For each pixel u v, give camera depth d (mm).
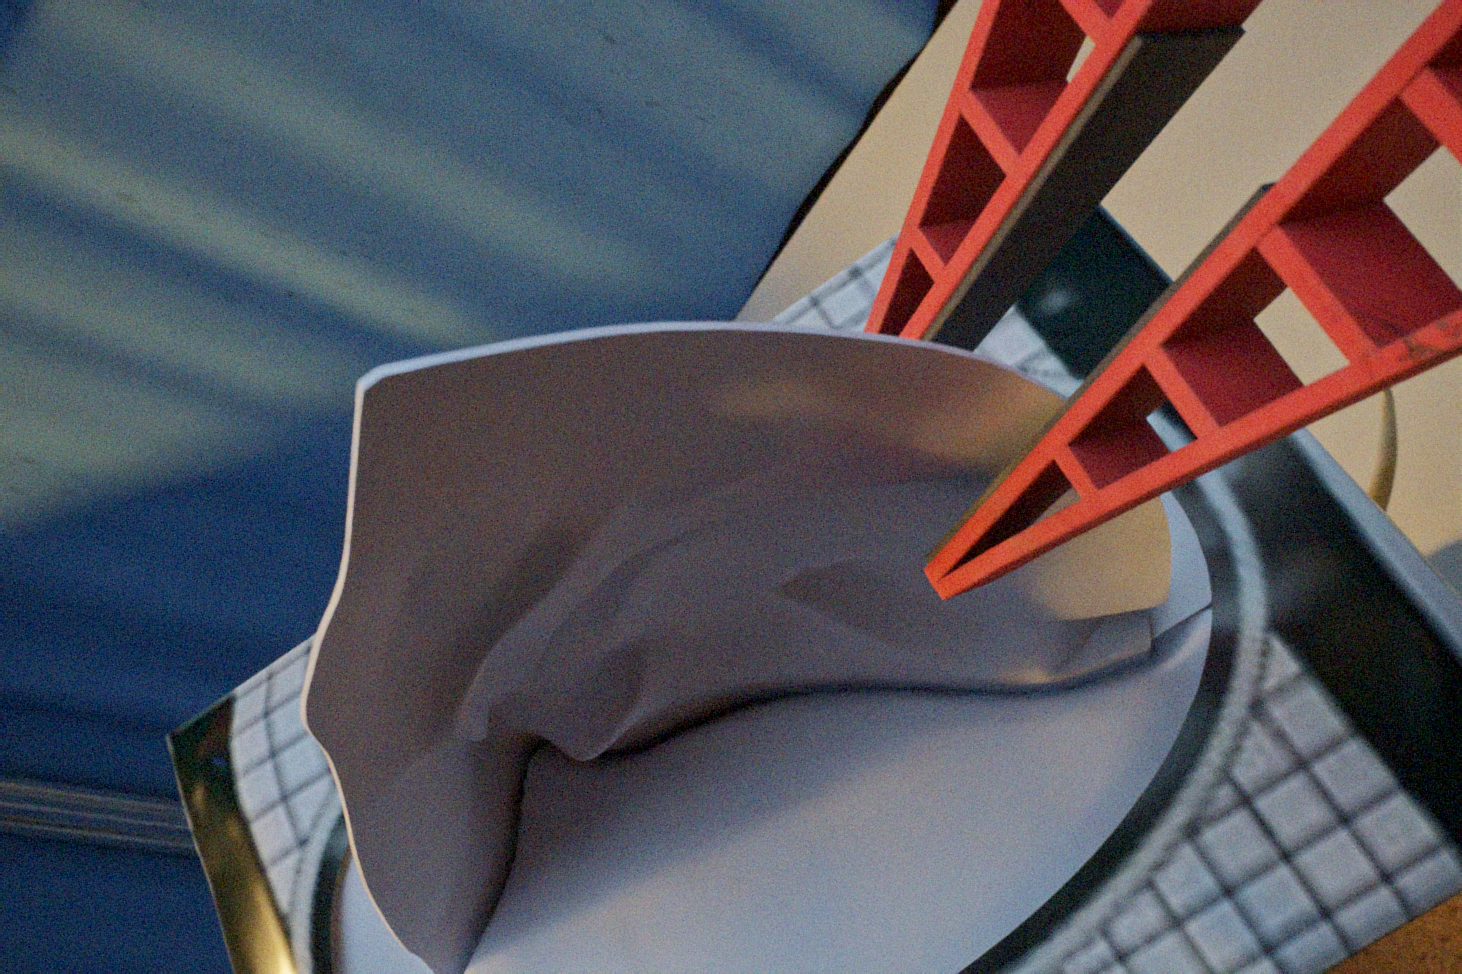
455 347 944
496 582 124
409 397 79
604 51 856
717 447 112
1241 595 217
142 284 819
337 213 843
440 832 217
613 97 879
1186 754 214
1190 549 223
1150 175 757
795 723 234
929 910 220
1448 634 207
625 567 183
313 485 952
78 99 745
